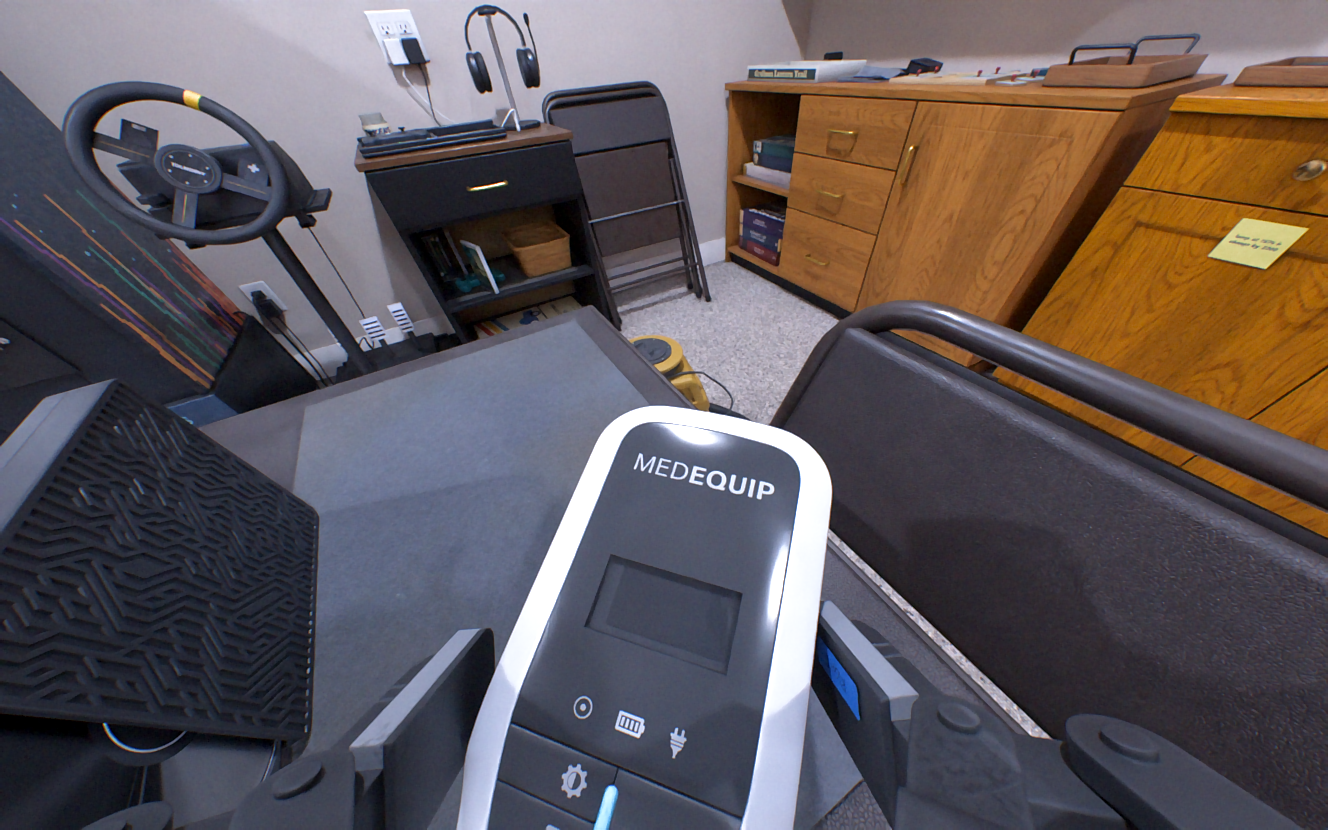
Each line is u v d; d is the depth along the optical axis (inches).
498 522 9.28
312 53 42.03
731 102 64.12
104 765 4.22
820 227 58.15
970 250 42.34
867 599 7.63
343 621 7.83
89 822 3.93
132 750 4.49
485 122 45.80
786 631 3.21
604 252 62.26
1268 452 6.23
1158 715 6.94
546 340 15.09
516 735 3.00
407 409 12.57
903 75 49.13
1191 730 6.66
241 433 12.40
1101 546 7.37
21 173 31.43
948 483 9.28
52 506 4.79
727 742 2.87
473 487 10.09
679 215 67.51
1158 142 29.89
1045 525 7.98
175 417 7.13
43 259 29.96
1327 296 26.70
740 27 59.89
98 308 32.48
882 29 55.86
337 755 2.32
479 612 7.79
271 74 41.58
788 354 58.26
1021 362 8.51
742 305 69.87
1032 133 34.49
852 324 11.41
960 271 44.07
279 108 43.23
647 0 52.67
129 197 42.02
